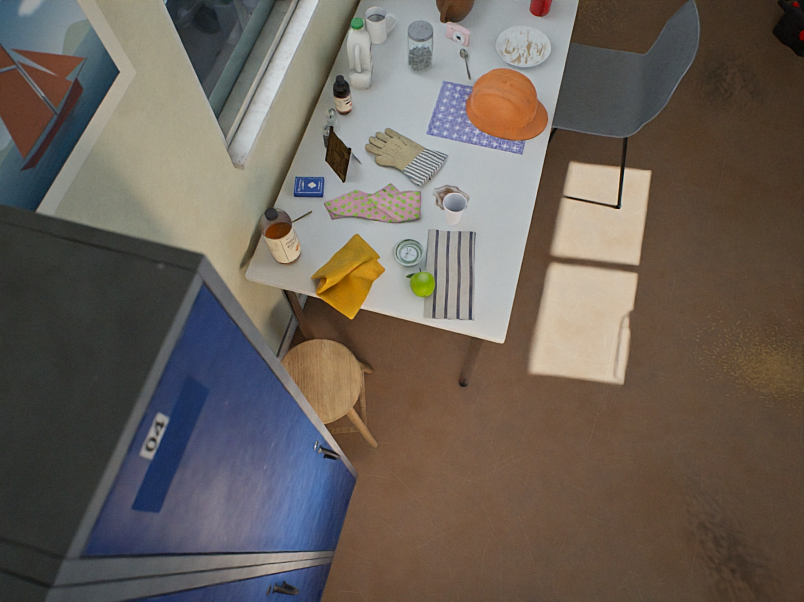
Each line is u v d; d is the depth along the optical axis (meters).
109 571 0.512
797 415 2.286
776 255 2.562
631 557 2.091
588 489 2.183
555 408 2.303
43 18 0.837
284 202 1.814
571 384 2.341
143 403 0.499
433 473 2.209
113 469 0.477
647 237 2.602
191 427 0.603
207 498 0.703
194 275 0.535
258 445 0.853
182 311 0.527
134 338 0.511
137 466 0.515
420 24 1.899
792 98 2.905
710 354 2.386
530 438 2.258
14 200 0.866
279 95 1.722
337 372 1.903
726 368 2.363
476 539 2.118
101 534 0.484
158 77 1.135
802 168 2.741
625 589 2.051
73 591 0.463
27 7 0.807
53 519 0.453
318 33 1.907
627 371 2.361
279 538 1.137
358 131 1.920
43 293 0.529
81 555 0.464
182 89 1.225
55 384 0.495
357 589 2.056
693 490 2.179
